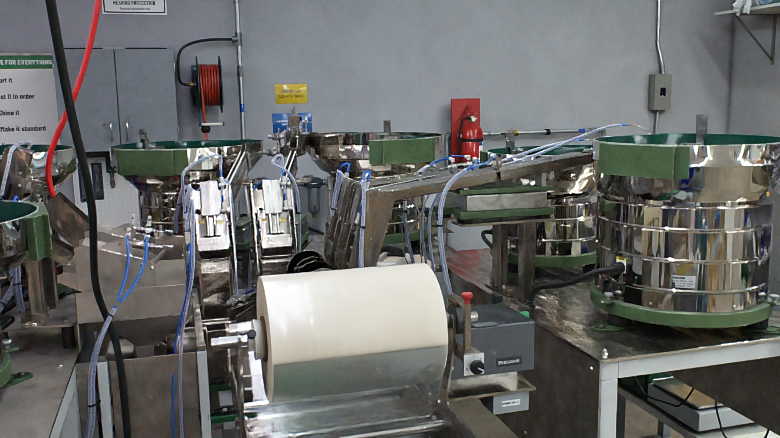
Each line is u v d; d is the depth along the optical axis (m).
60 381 1.780
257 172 4.737
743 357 1.990
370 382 1.539
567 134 5.303
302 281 1.533
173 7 4.450
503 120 5.150
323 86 4.770
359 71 4.820
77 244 2.160
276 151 2.976
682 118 5.547
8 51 4.243
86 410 1.942
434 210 2.469
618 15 5.272
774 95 5.211
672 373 2.715
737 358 1.984
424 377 1.579
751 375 2.336
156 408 1.991
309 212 4.700
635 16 5.311
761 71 5.312
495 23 5.027
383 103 4.896
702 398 2.898
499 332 1.856
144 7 4.404
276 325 1.452
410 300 1.537
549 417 2.136
